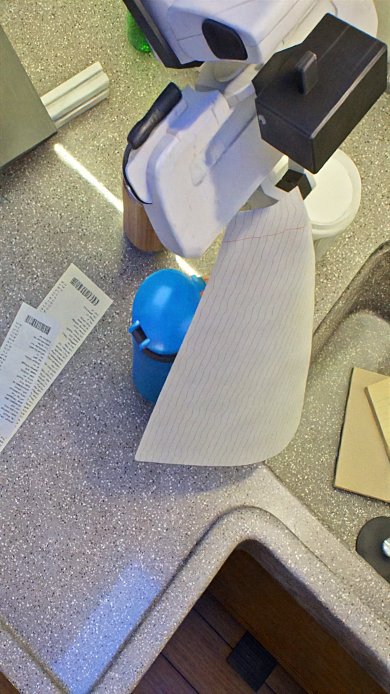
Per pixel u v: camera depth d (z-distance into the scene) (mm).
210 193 527
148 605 894
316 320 953
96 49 1050
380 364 1119
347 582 886
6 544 918
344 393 1113
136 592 898
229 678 1750
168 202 514
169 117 507
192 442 770
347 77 444
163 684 1756
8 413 950
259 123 476
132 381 950
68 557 911
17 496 929
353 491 1077
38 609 900
